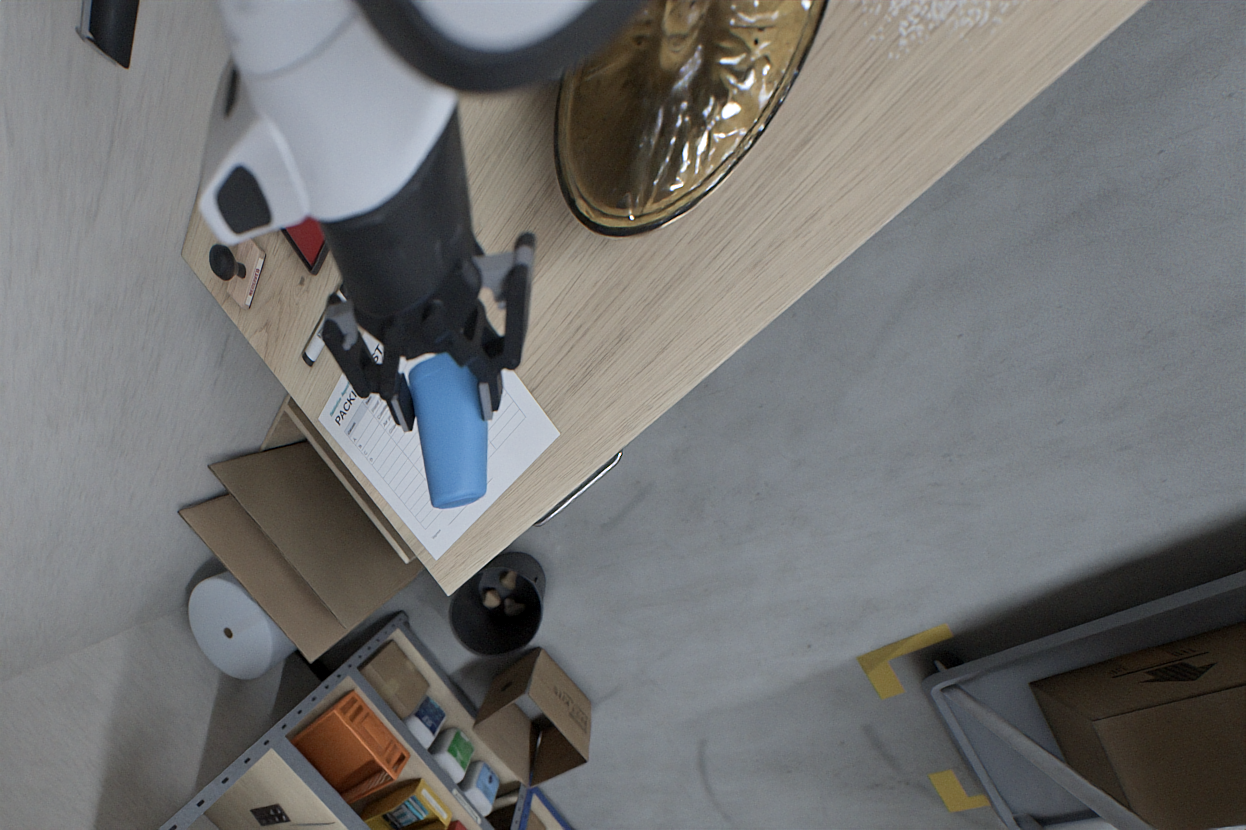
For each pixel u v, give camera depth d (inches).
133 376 27.54
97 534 37.29
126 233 21.01
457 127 7.45
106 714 50.73
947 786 48.73
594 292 17.66
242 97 7.22
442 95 6.62
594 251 17.07
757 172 14.57
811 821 57.19
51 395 24.71
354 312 10.67
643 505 46.97
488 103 16.23
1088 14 11.26
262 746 38.76
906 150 13.27
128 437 31.22
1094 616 37.63
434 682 65.90
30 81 15.23
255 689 66.85
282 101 6.40
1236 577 30.70
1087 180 28.07
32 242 18.75
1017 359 32.60
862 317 34.55
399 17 3.71
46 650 46.47
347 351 11.74
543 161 16.41
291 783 41.10
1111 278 29.44
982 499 36.84
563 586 54.83
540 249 17.66
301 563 41.27
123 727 51.36
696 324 16.94
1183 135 26.19
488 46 3.72
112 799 47.29
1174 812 33.59
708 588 48.44
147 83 17.39
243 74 6.47
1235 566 33.33
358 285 9.08
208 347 29.96
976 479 36.42
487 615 59.22
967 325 32.74
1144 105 26.21
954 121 12.72
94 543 37.97
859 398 36.78
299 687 73.23
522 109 15.97
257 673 55.76
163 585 54.19
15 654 42.86
